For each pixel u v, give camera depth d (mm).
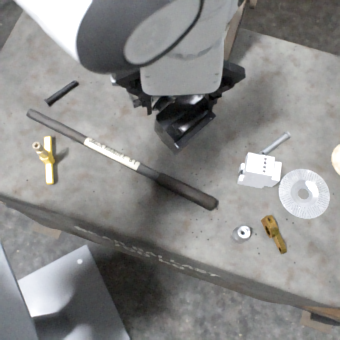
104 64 257
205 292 1460
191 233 713
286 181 742
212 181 746
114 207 726
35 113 765
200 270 854
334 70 832
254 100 805
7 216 1540
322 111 800
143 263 1491
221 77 459
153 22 245
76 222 773
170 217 722
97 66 259
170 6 243
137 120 785
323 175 754
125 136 773
